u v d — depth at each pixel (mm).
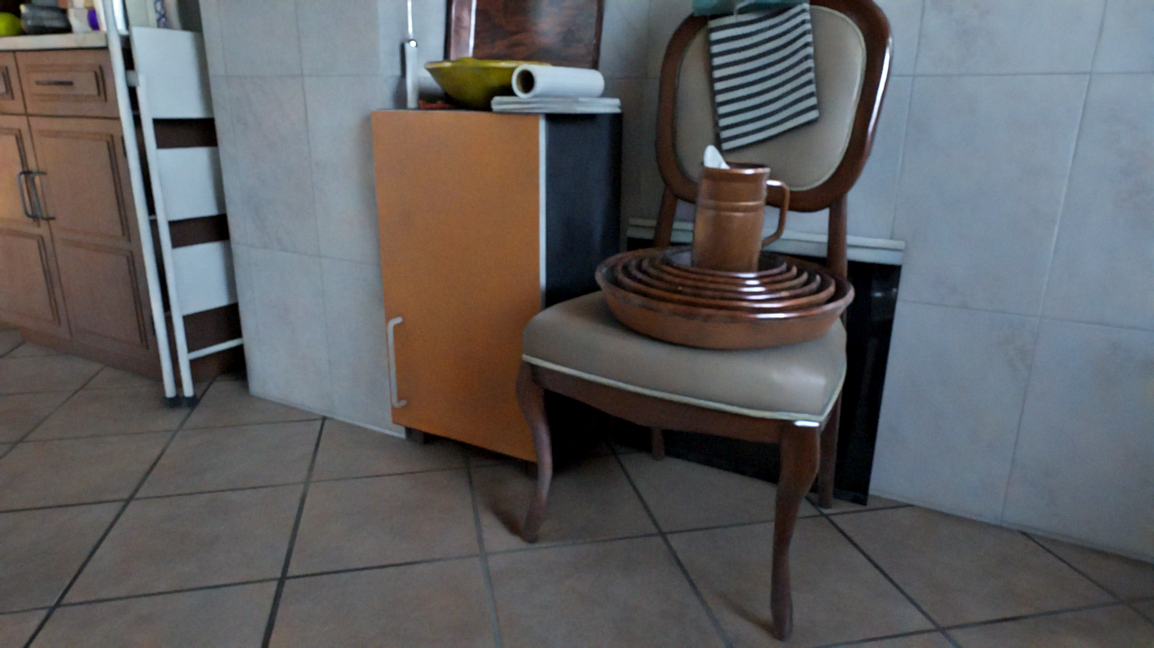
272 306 1867
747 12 1302
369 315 1704
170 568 1260
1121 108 1174
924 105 1304
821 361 1024
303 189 1708
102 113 1819
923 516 1443
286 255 1793
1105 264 1233
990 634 1124
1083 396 1295
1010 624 1147
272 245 1809
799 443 1000
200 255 1914
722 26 1323
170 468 1599
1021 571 1277
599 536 1362
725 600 1191
